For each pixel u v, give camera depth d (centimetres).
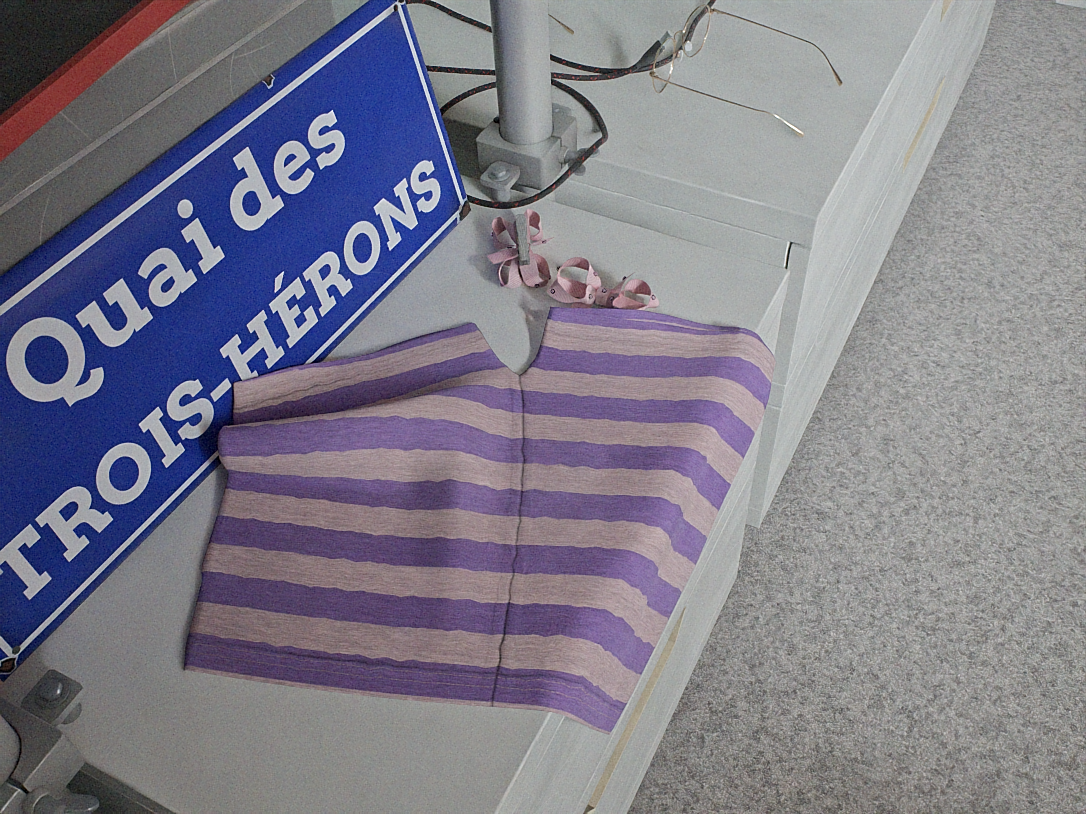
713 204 93.8
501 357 80.8
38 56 57.5
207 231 69.3
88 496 66.3
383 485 72.5
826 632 127.9
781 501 140.6
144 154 65.1
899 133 121.0
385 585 67.7
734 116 99.7
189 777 60.6
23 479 62.4
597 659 64.9
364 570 68.5
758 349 80.6
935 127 156.6
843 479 142.4
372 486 72.5
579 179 99.0
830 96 101.1
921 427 147.6
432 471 72.4
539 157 90.5
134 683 64.5
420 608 66.4
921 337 158.7
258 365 75.3
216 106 68.6
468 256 88.5
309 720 62.5
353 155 78.5
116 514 68.3
